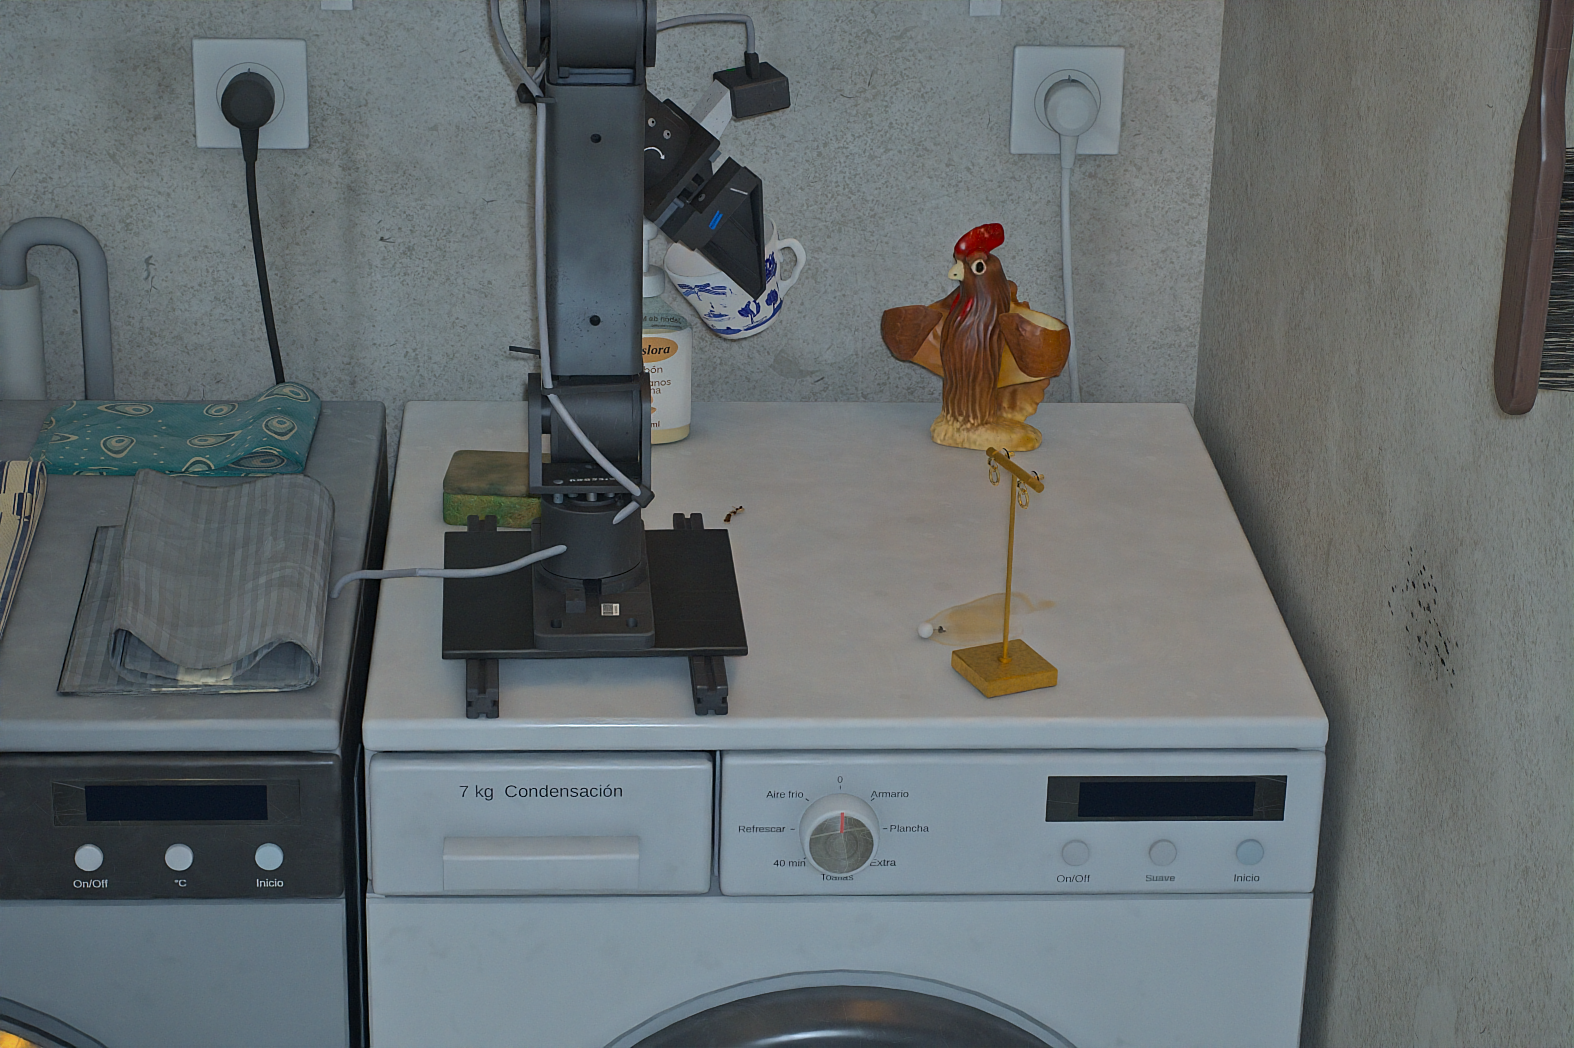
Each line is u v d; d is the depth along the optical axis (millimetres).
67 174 2599
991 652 2193
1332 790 2219
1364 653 2128
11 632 2215
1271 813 2164
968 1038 2179
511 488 2378
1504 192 1806
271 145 2589
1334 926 2212
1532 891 1752
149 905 2152
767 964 2192
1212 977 2213
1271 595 2318
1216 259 2625
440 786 2126
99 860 2129
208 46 2557
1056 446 2557
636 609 2182
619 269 2148
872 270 2662
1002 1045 2186
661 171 2403
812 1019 2168
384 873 2148
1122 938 2199
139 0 2550
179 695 2136
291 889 2149
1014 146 2620
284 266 2636
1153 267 2673
